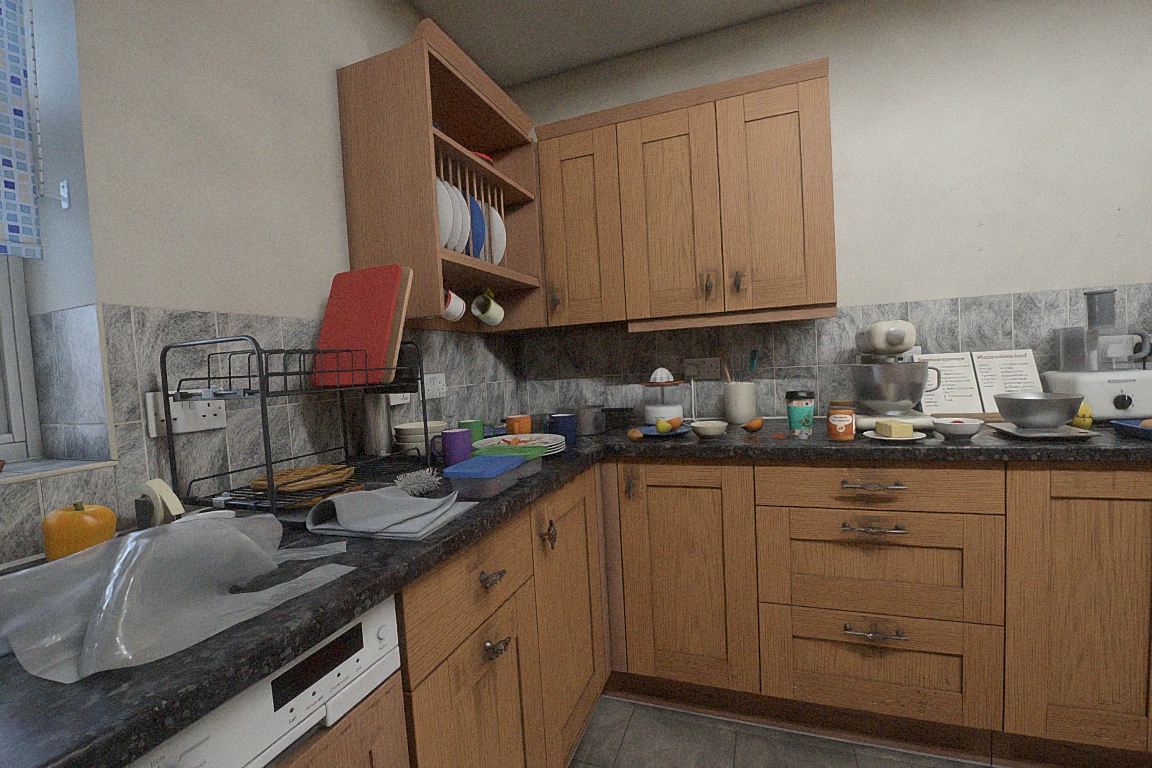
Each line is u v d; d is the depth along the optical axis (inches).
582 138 71.58
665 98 66.33
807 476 53.66
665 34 75.39
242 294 42.93
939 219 66.61
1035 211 62.77
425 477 41.18
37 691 16.29
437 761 30.01
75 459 35.60
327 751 22.93
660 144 67.98
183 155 38.60
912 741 53.93
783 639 55.69
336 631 23.70
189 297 38.80
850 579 52.86
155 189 36.68
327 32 52.38
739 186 64.50
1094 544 45.27
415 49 49.61
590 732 60.58
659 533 60.29
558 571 49.20
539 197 74.60
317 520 33.09
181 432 37.62
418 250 51.10
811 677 54.88
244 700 19.32
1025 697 47.76
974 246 65.41
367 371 42.75
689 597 59.51
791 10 71.13
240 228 42.91
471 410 76.49
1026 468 46.60
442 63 52.52
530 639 42.36
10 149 30.42
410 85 50.10
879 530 51.50
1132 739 44.84
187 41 38.98
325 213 51.63
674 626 60.42
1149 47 57.47
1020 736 50.24
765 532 55.62
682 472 58.50
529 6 67.77
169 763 16.71
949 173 65.81
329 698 23.16
